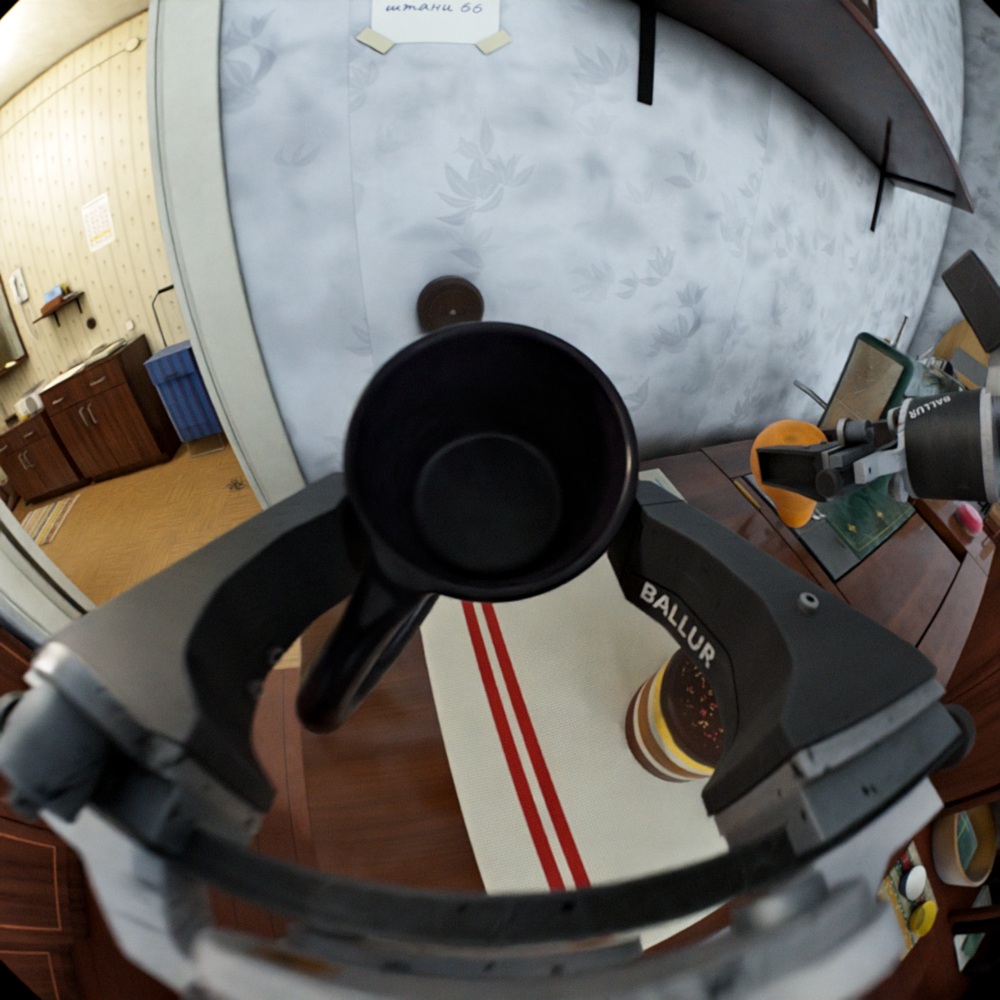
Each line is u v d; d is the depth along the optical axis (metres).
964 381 0.466
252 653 0.057
